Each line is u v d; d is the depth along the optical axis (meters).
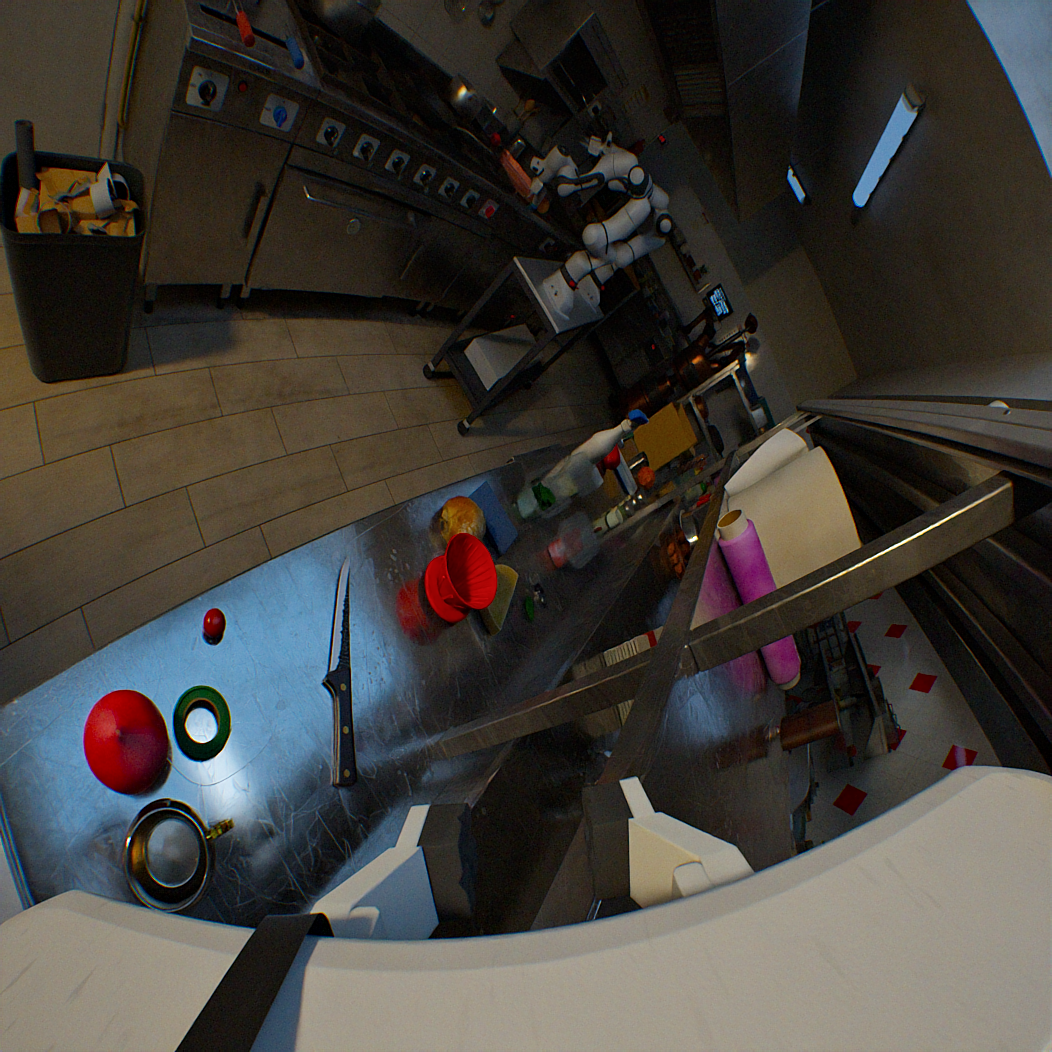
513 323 3.010
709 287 4.456
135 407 0.831
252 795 0.363
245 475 1.148
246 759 0.369
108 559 0.716
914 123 1.114
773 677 0.688
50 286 0.435
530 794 0.569
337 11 0.739
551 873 0.550
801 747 1.840
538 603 0.929
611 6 1.414
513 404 2.804
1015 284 1.000
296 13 0.666
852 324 3.409
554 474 1.172
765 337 4.369
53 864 0.170
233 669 0.385
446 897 0.076
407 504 0.694
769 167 1.904
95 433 0.713
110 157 0.664
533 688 0.766
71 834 0.193
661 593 1.245
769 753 0.553
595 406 4.173
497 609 0.770
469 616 0.744
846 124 1.656
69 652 0.585
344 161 0.994
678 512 1.717
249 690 0.395
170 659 0.324
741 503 0.854
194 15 0.384
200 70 0.464
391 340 1.947
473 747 0.575
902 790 2.136
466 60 1.398
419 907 0.071
